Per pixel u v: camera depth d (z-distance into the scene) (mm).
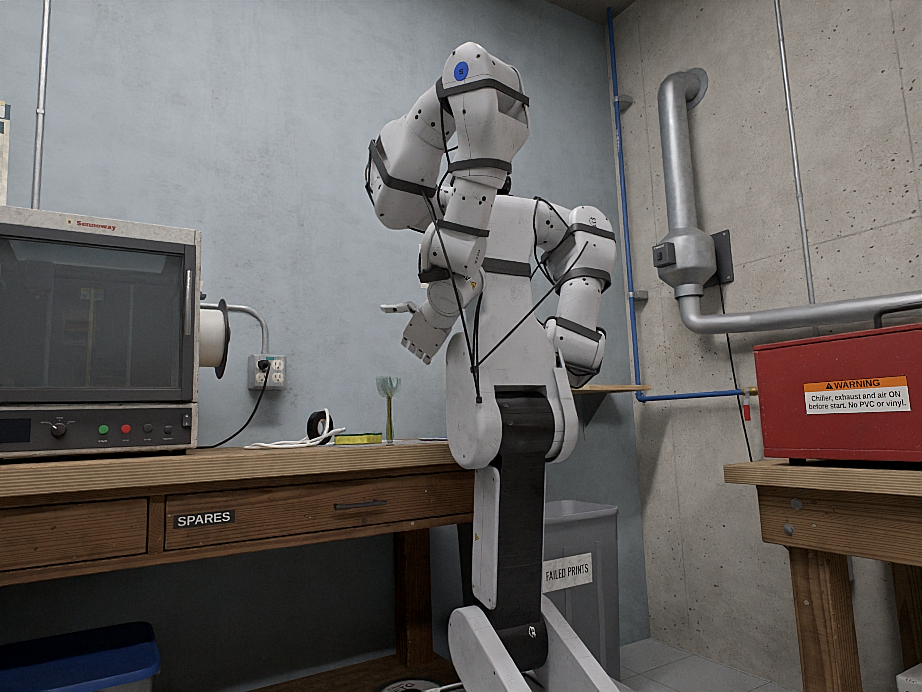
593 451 2467
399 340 2073
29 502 956
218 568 1684
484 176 973
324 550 1844
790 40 2070
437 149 1067
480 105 932
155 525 1043
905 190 1755
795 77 2050
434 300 1088
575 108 2682
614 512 1934
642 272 2604
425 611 1832
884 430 1183
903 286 1750
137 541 1026
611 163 2758
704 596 2283
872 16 1848
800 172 2024
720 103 2300
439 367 2141
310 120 2010
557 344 1198
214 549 1086
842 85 1917
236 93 1891
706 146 2347
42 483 928
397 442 1526
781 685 2010
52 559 962
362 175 2084
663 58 2547
